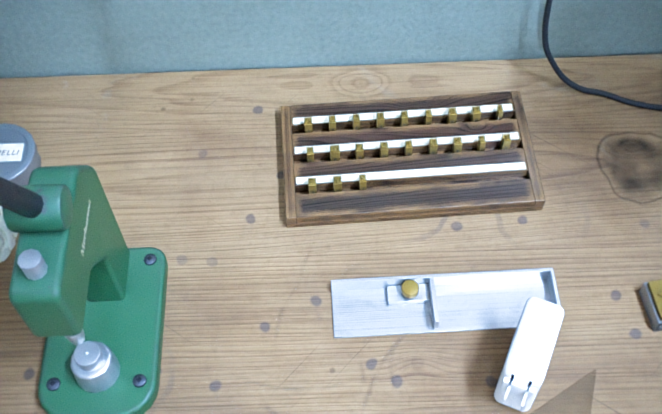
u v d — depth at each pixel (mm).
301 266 812
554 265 810
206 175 867
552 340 691
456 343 770
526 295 792
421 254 817
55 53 917
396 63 951
